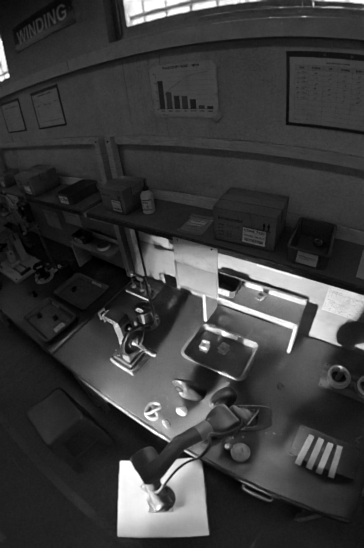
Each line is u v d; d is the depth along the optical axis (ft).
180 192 4.066
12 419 5.623
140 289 5.302
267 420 2.709
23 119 5.237
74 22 3.197
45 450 5.038
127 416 5.710
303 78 2.312
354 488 2.251
